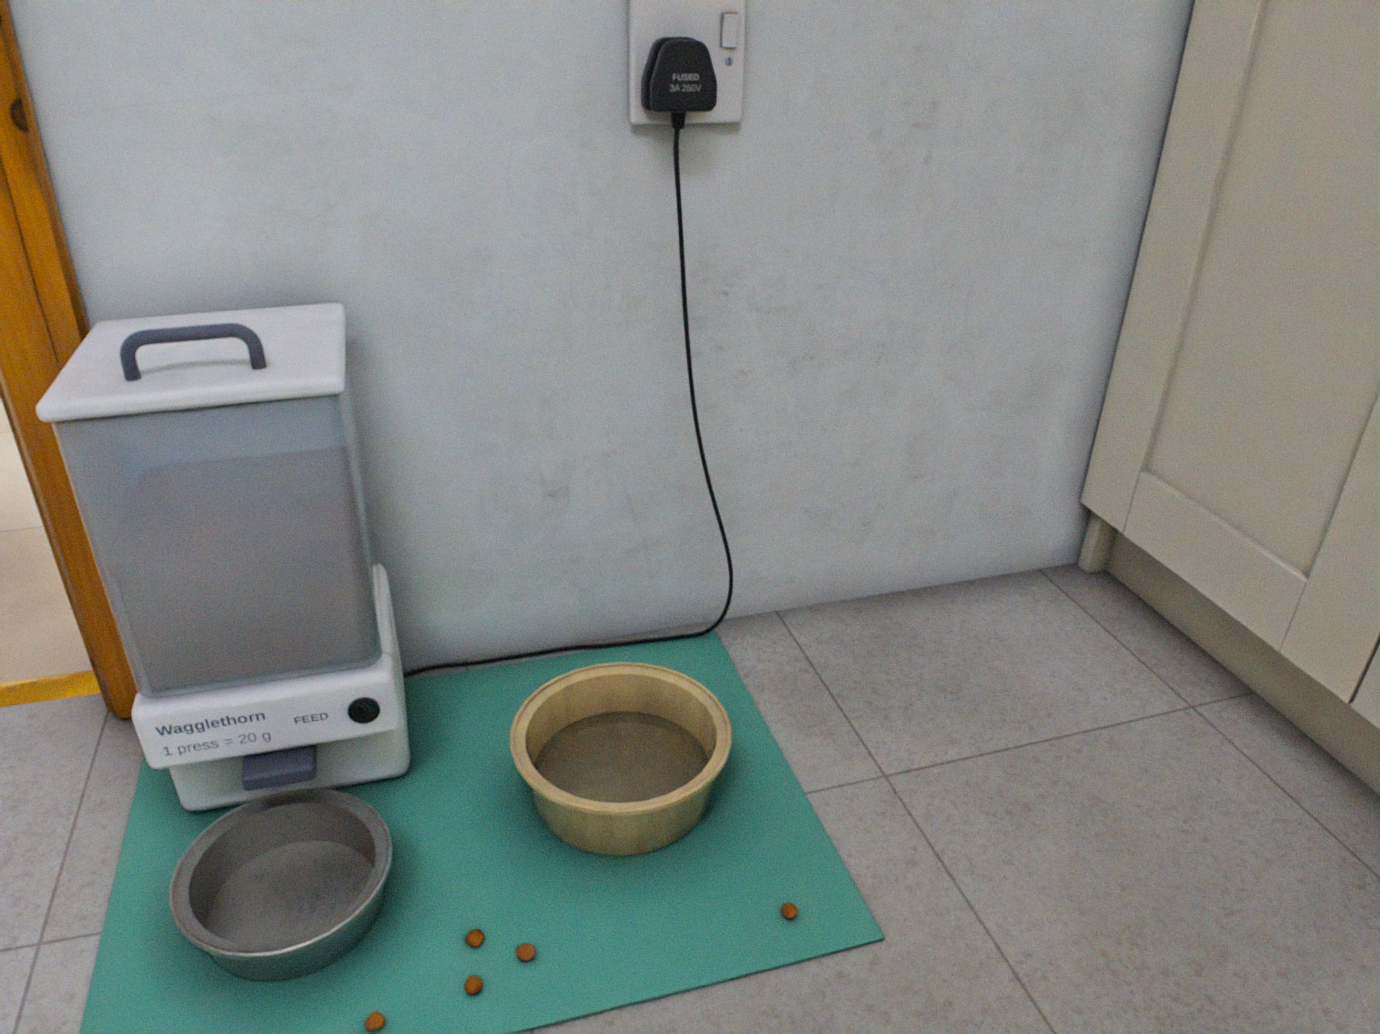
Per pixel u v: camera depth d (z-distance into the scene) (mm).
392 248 702
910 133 773
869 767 781
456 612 866
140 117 615
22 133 583
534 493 832
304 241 682
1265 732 824
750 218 769
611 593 905
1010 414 939
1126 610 984
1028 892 674
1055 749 803
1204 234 810
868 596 998
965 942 638
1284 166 730
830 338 842
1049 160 820
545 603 889
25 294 630
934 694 863
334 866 673
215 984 593
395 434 771
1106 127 820
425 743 790
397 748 735
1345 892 673
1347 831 724
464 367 761
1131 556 1010
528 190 710
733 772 770
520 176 704
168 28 596
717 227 765
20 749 771
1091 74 792
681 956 622
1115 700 859
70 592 742
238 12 603
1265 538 796
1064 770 781
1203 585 859
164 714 627
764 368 838
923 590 1010
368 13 625
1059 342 915
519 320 755
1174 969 620
